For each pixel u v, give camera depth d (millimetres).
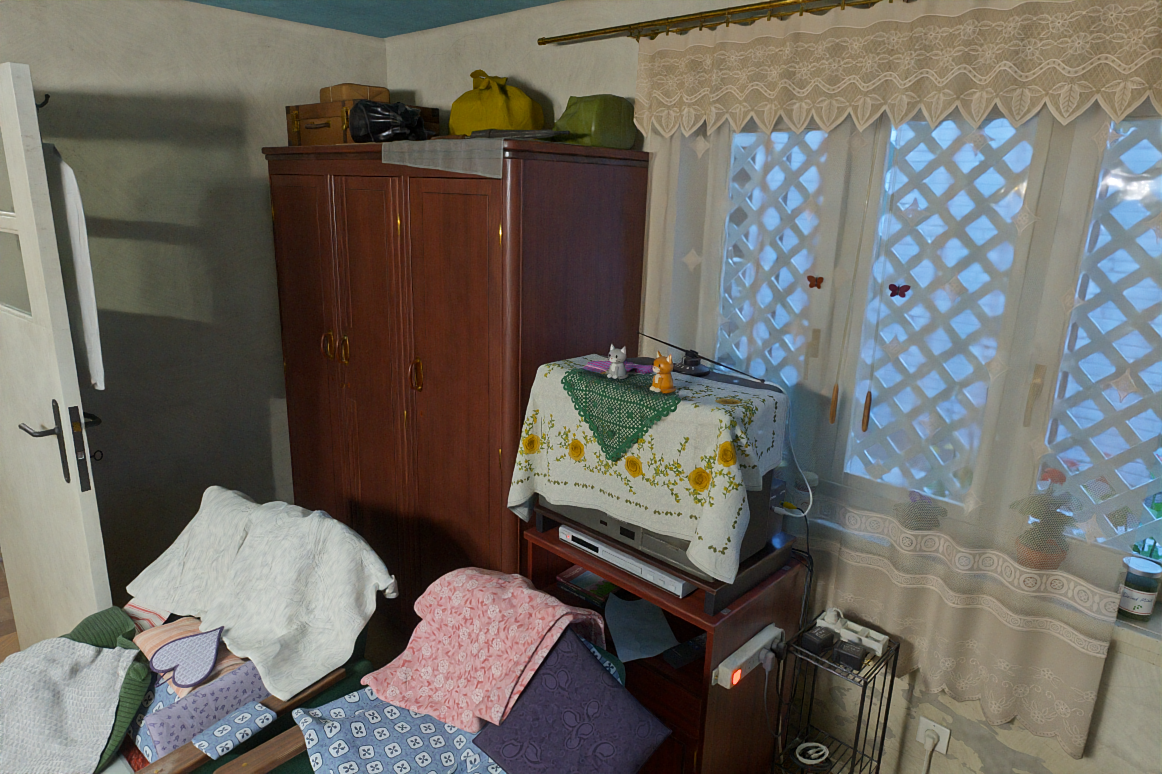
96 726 1685
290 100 3027
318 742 1520
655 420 1702
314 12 2773
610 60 2430
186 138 2774
